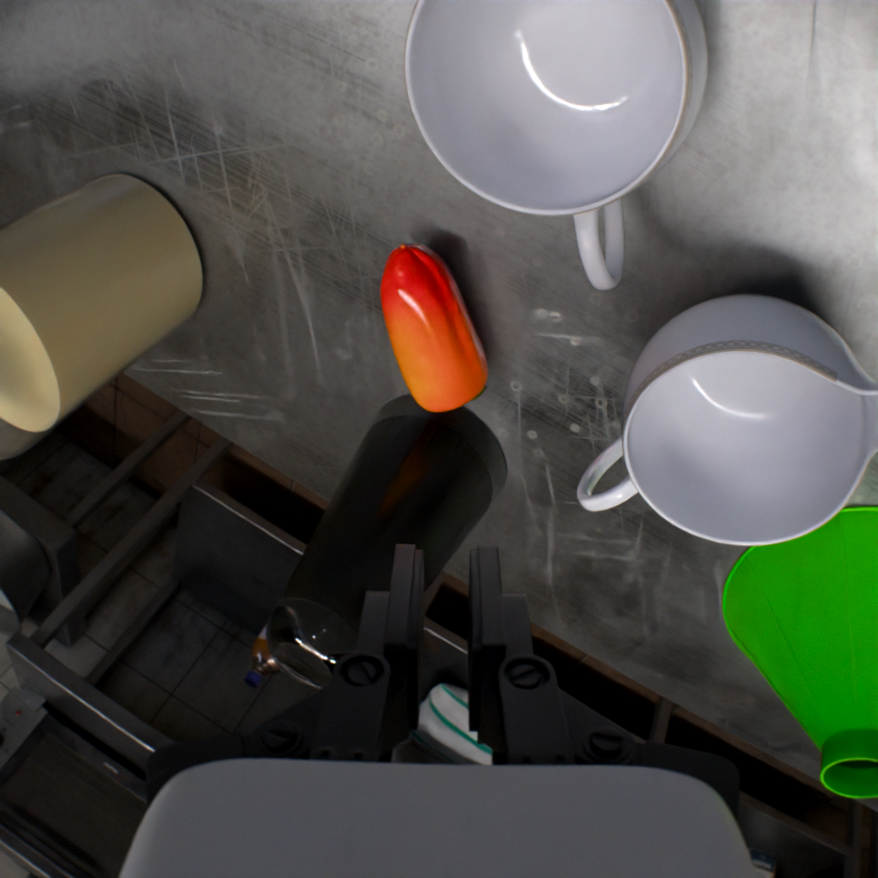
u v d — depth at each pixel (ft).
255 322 1.301
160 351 1.456
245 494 6.569
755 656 1.167
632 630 1.396
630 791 0.356
